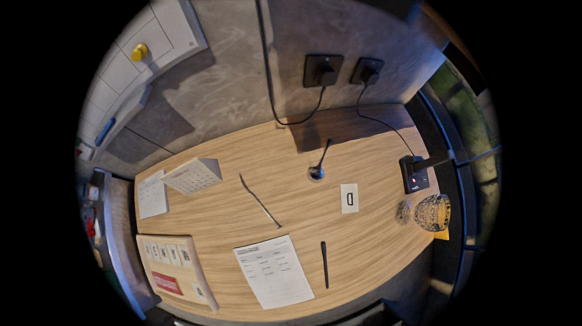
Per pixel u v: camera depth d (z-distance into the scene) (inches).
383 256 9.77
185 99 7.24
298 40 5.85
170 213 11.02
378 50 6.55
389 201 11.51
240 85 8.35
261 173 12.45
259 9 2.47
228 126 12.66
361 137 13.58
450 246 20.08
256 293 8.71
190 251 9.07
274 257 9.98
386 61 7.66
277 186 12.11
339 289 8.97
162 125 8.13
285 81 9.28
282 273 9.49
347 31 5.19
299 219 11.27
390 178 12.22
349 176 12.34
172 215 10.97
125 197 9.93
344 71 9.09
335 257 10.14
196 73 5.80
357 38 5.69
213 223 11.02
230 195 11.84
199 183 10.93
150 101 5.39
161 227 10.40
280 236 10.72
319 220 11.22
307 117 14.21
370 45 6.18
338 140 13.43
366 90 12.07
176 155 13.06
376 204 11.48
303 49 6.61
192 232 10.60
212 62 5.63
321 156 12.92
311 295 8.67
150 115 6.40
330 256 10.19
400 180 12.13
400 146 13.37
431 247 31.05
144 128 7.01
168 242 9.68
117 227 6.42
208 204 11.54
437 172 32.52
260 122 13.90
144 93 3.91
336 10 3.68
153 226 10.30
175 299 6.59
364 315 21.86
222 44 4.76
